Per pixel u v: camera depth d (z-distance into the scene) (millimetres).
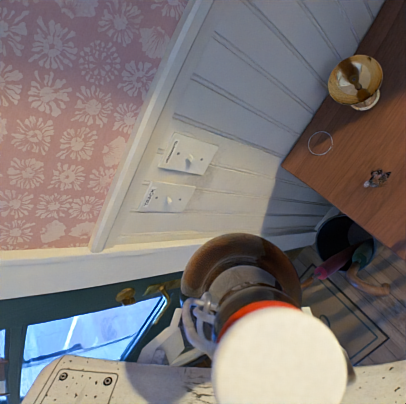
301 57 467
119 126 360
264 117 521
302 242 1259
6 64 237
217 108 435
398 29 464
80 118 322
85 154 357
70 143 335
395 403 73
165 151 426
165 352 135
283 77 475
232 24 349
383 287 487
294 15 394
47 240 412
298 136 639
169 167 453
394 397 76
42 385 104
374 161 507
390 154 485
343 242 1200
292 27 408
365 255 706
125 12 270
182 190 513
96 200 419
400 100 471
